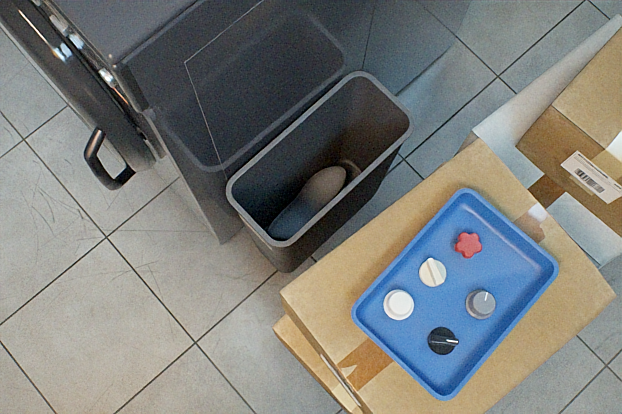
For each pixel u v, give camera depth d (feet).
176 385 5.105
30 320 5.222
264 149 4.044
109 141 3.475
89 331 5.203
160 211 5.437
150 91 2.594
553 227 3.457
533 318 3.357
